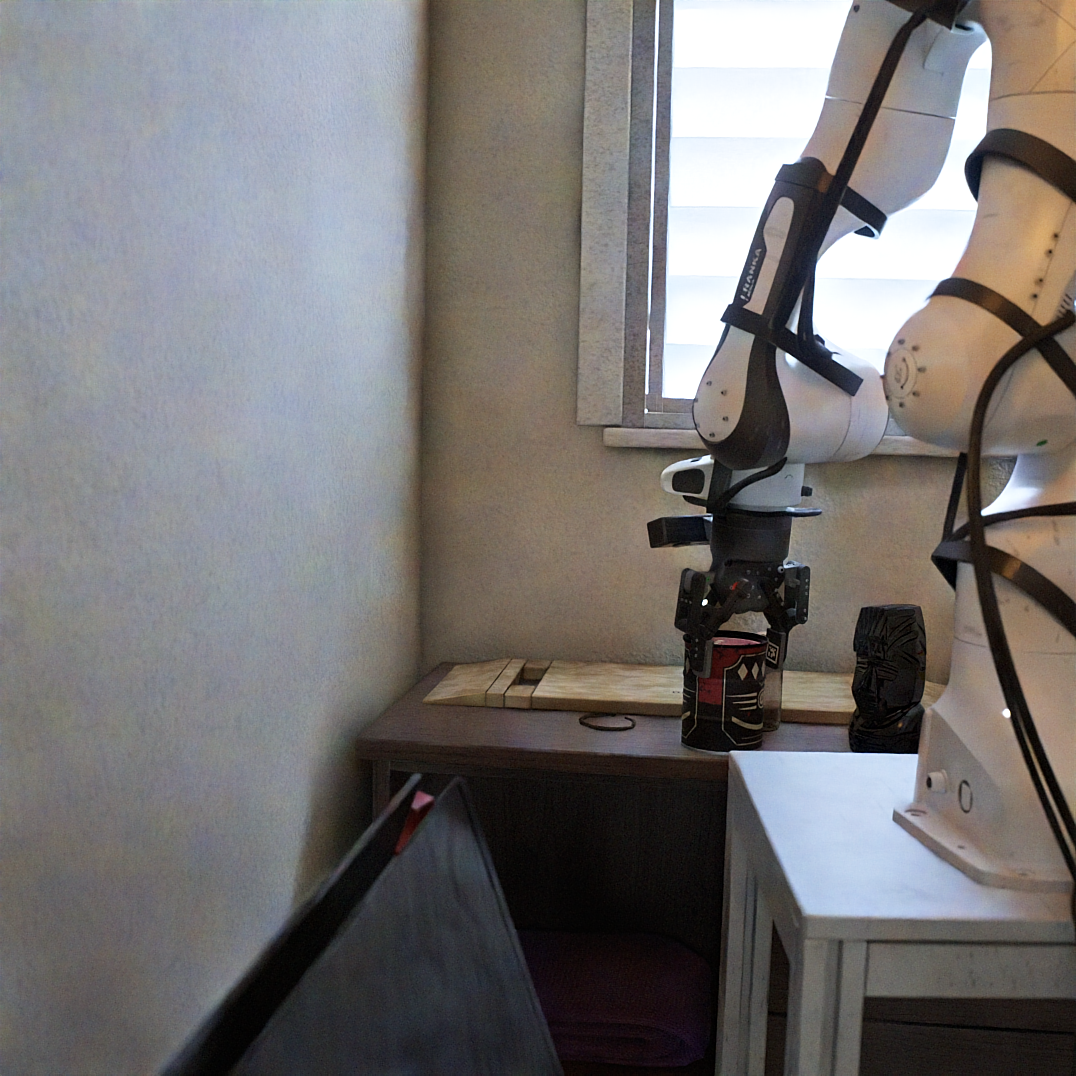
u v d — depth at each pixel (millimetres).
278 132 1185
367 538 1529
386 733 1414
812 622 1727
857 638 1367
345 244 1398
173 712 1014
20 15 755
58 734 839
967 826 985
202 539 1058
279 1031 509
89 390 863
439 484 1776
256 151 1135
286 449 1245
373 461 1540
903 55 1084
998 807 939
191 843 1057
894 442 1659
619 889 1769
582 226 1701
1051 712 969
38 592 809
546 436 1749
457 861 783
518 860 1784
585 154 1690
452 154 1726
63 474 834
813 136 1145
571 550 1761
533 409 1747
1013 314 937
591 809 1762
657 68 1689
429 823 756
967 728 996
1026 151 941
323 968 564
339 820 1460
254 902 1204
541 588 1772
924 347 948
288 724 1281
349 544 1459
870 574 1710
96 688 889
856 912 866
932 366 943
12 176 757
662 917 1765
